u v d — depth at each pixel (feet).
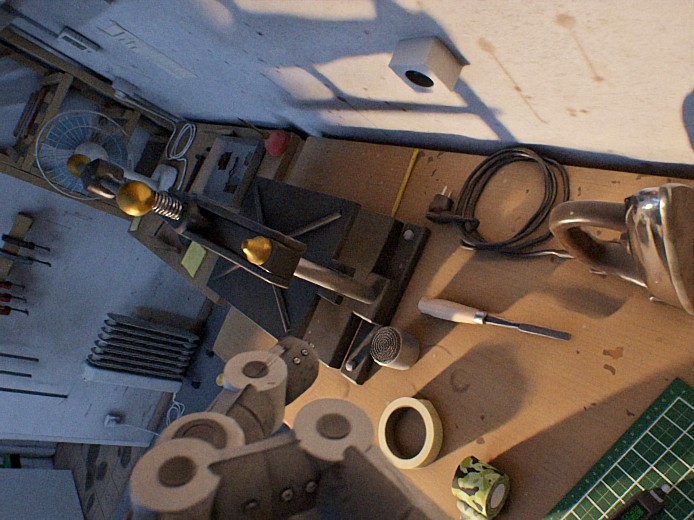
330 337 2.764
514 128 2.300
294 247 2.124
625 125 1.844
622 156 2.097
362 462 0.392
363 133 3.463
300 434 0.415
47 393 7.766
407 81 2.018
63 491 10.952
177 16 2.791
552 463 1.893
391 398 2.530
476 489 1.886
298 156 4.212
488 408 2.149
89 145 4.966
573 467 1.838
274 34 2.448
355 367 2.679
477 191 2.556
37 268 7.550
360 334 2.735
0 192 6.993
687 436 1.621
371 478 0.380
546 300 2.127
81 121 5.175
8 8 4.373
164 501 0.348
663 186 1.224
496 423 2.101
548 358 2.039
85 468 11.301
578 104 1.846
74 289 7.972
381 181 3.149
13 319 7.521
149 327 8.276
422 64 1.818
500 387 2.142
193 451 0.390
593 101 1.781
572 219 1.569
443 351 2.406
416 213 2.841
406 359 2.438
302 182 3.794
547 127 2.142
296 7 2.072
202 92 4.401
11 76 6.723
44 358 7.953
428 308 2.441
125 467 9.975
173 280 9.019
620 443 1.749
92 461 11.161
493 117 2.284
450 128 2.653
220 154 4.948
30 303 7.614
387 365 2.431
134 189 1.789
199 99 4.752
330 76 2.675
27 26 4.899
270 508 0.383
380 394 2.588
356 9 1.878
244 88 3.666
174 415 9.299
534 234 2.272
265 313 2.799
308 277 2.295
